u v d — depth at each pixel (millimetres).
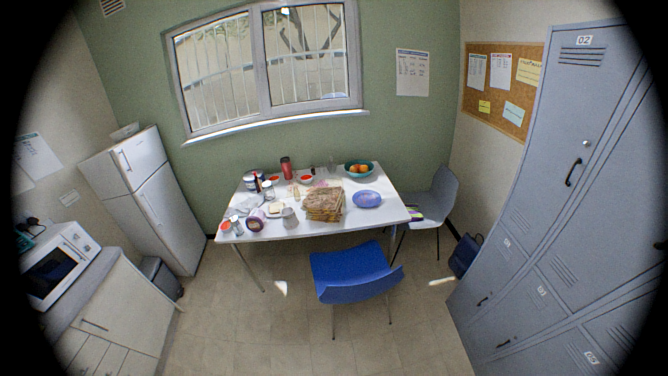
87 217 745
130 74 875
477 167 1444
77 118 653
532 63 633
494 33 815
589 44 211
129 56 794
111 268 628
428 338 1092
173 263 1380
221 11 890
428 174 1933
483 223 1421
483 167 1365
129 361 518
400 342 1107
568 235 379
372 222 1138
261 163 1627
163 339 836
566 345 305
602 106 230
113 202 914
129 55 789
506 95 924
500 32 765
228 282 1559
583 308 286
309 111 1510
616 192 226
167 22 766
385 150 1724
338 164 1741
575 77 278
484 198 1394
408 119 1584
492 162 1247
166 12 720
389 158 1774
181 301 1296
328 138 1597
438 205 1574
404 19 1085
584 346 250
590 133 279
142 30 726
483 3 768
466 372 795
